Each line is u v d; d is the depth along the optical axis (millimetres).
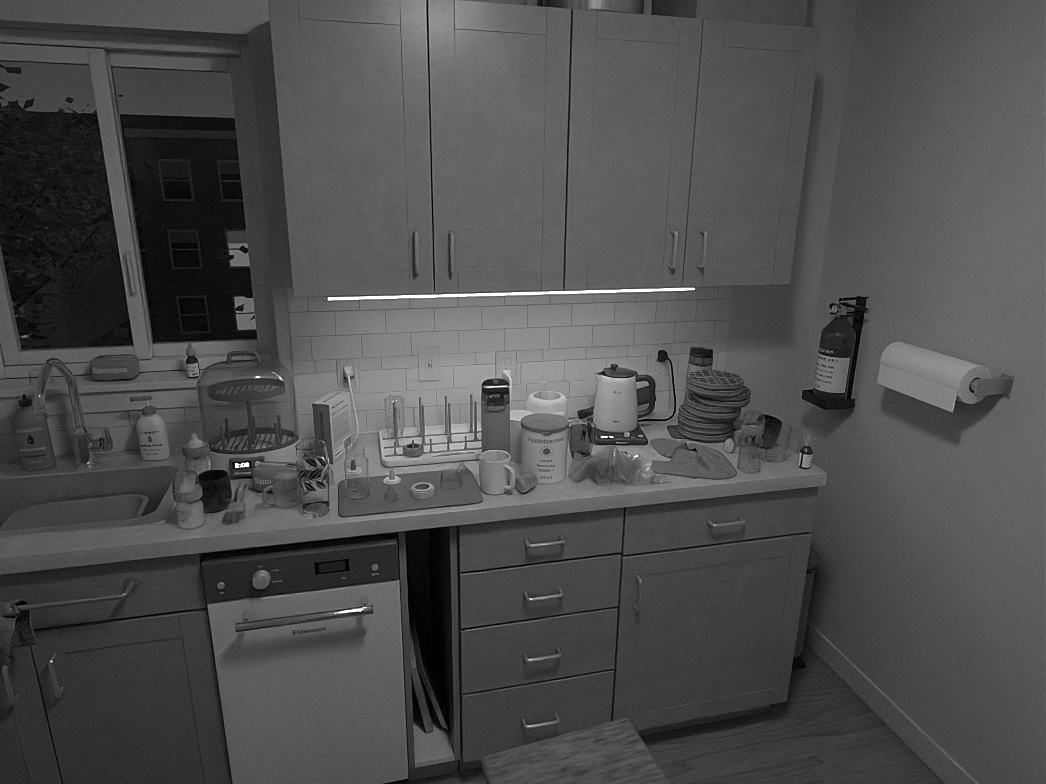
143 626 1590
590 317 2261
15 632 1491
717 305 2364
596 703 1995
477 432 2188
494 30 1646
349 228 1696
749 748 2135
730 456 2039
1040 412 1679
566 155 1774
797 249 2383
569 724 1993
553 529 1791
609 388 2131
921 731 2094
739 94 1843
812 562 2408
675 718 2086
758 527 1957
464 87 1668
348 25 1570
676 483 1851
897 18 2035
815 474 1923
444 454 1987
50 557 1473
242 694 1684
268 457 1848
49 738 1612
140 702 1645
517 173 1758
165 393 1995
